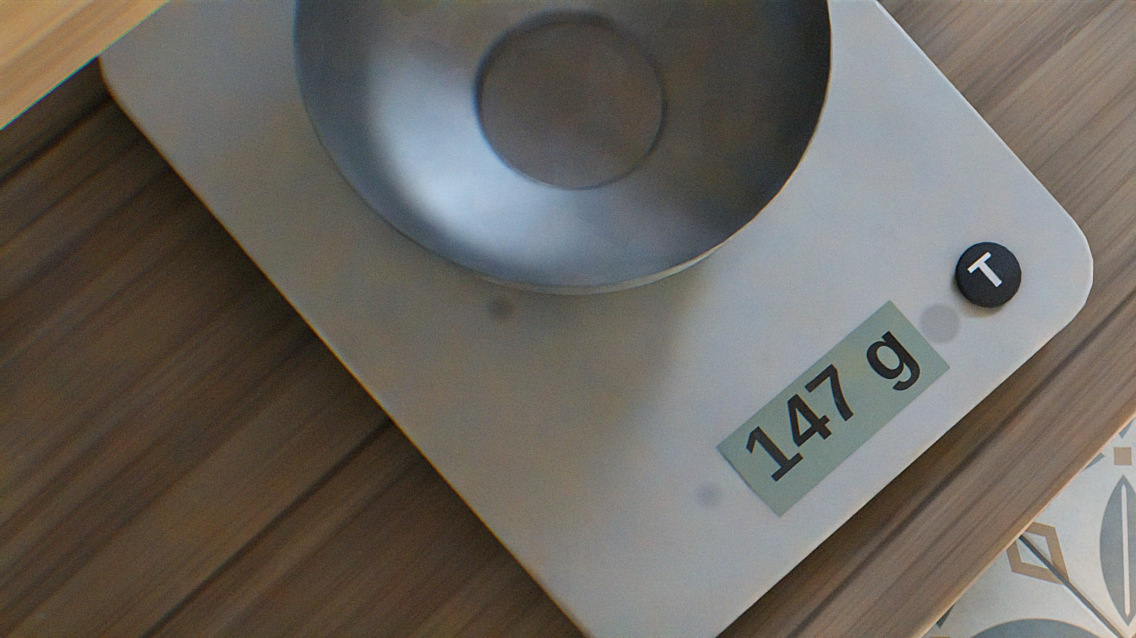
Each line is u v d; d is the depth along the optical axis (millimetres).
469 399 461
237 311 468
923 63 512
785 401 481
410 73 464
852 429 484
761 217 490
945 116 510
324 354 471
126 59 456
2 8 136
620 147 483
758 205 462
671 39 487
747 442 476
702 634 463
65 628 441
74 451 450
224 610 451
